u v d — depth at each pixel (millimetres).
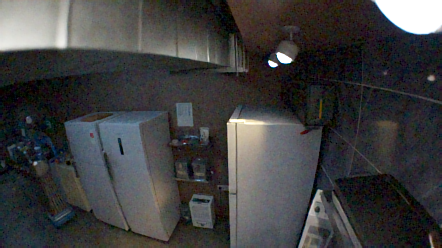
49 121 2778
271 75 2038
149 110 2408
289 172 1285
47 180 1934
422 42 276
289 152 1247
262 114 1495
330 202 455
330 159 1058
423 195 272
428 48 257
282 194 1341
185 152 2470
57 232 1821
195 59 419
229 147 1312
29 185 2764
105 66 302
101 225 2270
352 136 781
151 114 2162
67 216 2115
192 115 2318
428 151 282
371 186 432
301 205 1341
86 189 2169
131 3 174
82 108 2647
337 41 727
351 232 309
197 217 2410
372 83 591
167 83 2268
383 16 296
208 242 2193
